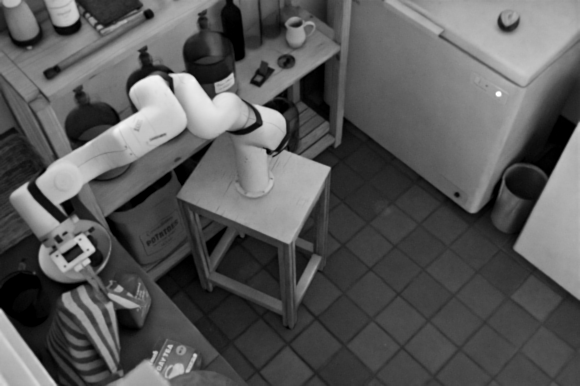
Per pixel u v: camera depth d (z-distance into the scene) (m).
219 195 2.023
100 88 2.153
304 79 3.016
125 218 2.250
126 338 1.597
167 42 2.244
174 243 2.543
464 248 2.653
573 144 2.030
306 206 1.994
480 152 2.412
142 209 2.259
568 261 2.380
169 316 1.627
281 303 2.382
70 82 1.630
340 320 2.488
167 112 1.412
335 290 2.559
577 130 1.985
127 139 1.384
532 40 2.109
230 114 1.527
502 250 2.647
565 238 2.318
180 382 1.260
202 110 1.505
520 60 2.059
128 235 2.368
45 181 1.329
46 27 1.746
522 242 2.521
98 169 1.463
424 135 2.614
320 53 2.420
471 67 2.186
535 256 2.511
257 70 2.350
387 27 2.393
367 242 2.678
